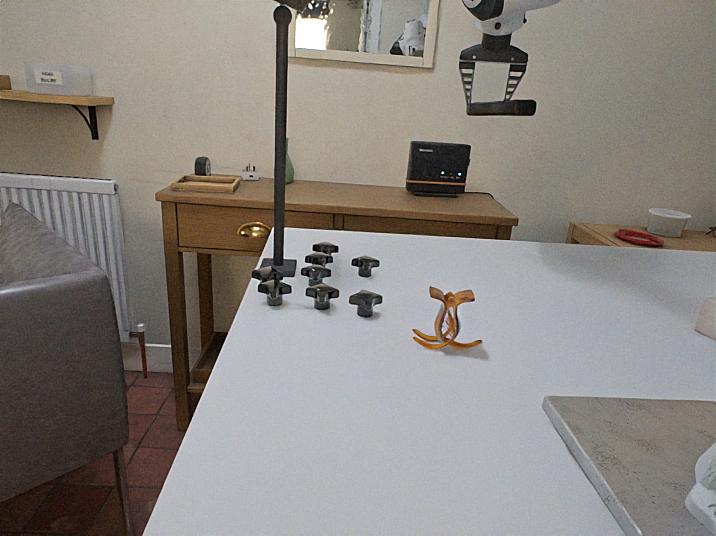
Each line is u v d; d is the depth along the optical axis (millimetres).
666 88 1552
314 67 1518
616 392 549
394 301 742
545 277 895
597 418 473
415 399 508
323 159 1618
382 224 1340
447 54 1509
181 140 1591
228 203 1300
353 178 1642
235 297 1792
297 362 559
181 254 1389
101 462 1432
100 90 1534
